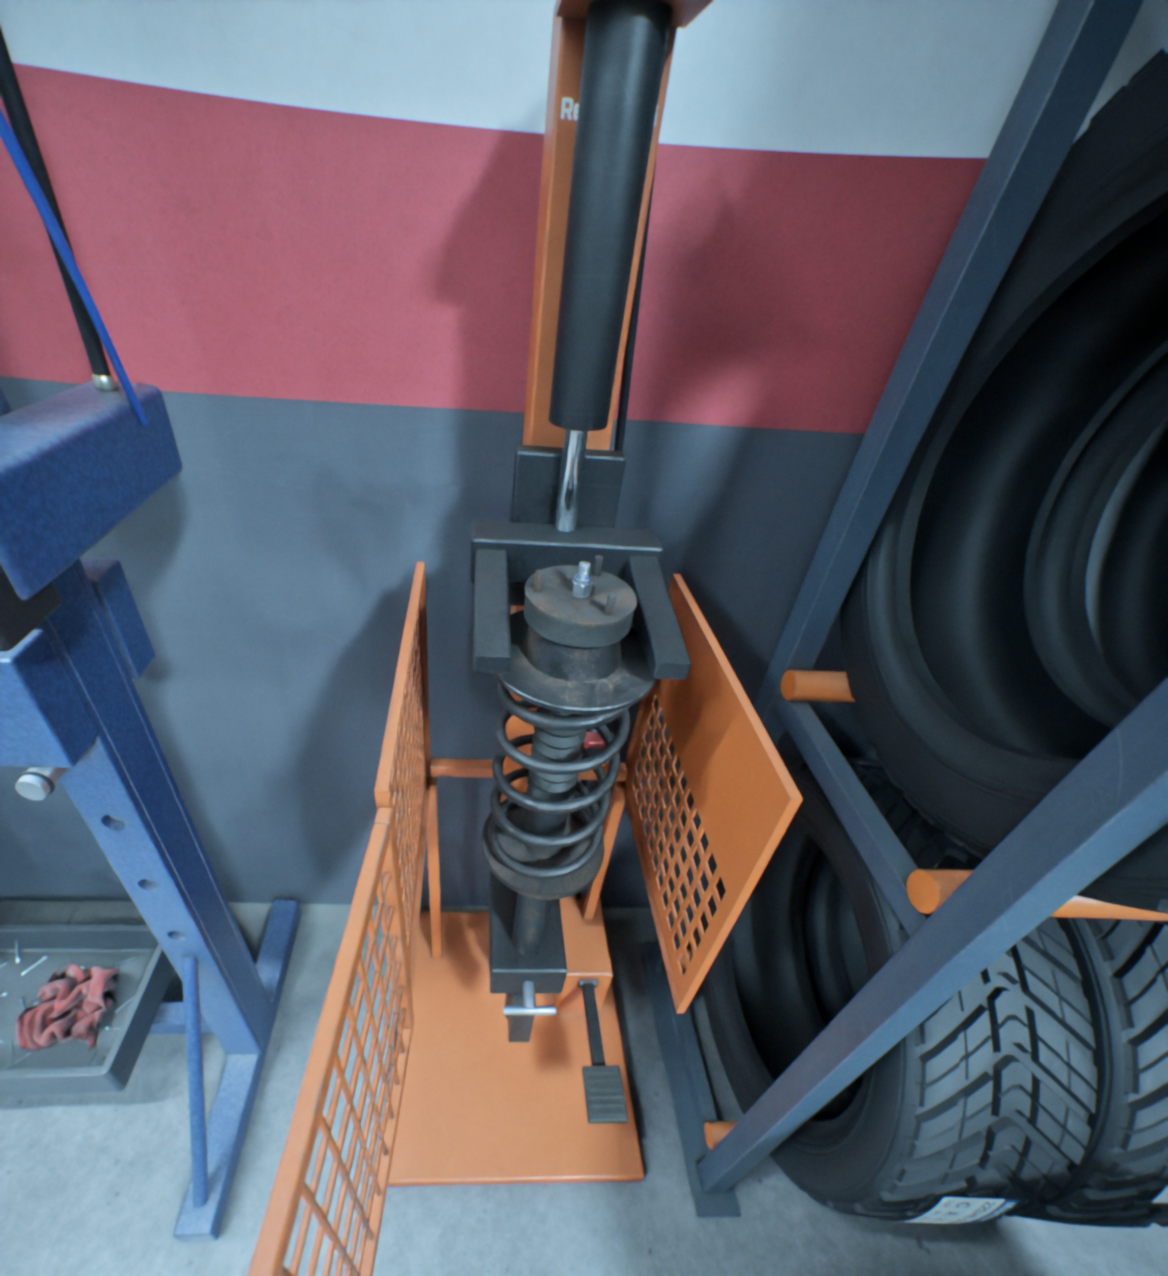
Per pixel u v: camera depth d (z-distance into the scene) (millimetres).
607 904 1445
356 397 723
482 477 789
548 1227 983
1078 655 687
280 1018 1206
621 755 1125
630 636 593
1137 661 777
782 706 812
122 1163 1014
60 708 537
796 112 582
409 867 712
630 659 562
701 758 659
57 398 509
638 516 829
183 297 656
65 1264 922
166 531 822
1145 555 778
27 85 561
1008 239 516
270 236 625
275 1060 1147
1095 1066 672
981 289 537
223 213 613
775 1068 1099
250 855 1285
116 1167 1010
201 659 959
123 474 515
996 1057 637
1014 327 558
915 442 616
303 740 1077
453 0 532
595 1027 1062
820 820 800
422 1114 1067
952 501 763
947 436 635
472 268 646
